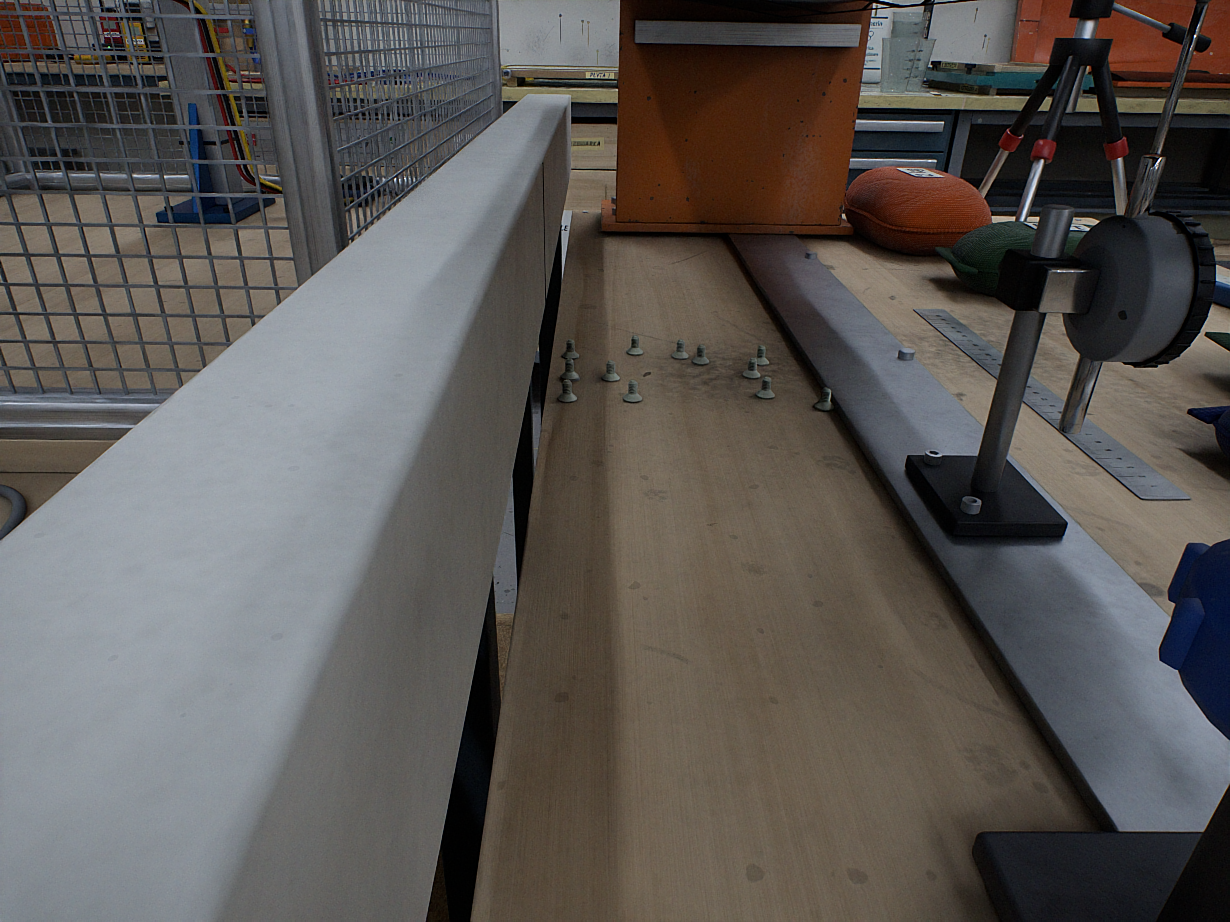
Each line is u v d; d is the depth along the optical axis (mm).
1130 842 210
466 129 771
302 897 88
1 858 70
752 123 844
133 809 75
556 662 289
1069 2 2510
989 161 2788
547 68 2022
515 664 288
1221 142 2725
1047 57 2557
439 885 905
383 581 121
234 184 877
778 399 503
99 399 390
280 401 158
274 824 80
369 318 204
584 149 2053
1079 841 210
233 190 875
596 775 245
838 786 243
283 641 96
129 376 468
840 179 871
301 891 88
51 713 85
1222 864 160
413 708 143
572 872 217
